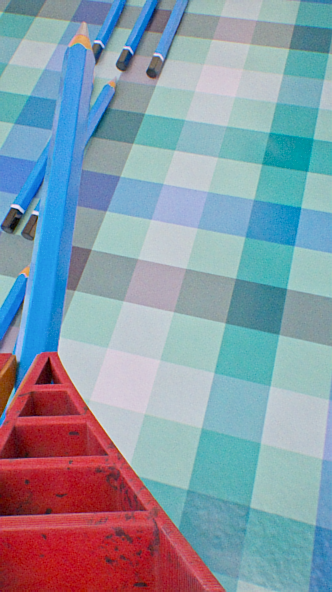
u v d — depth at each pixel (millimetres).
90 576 70
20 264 340
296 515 258
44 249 136
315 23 446
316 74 415
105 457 81
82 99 159
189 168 374
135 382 296
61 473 80
